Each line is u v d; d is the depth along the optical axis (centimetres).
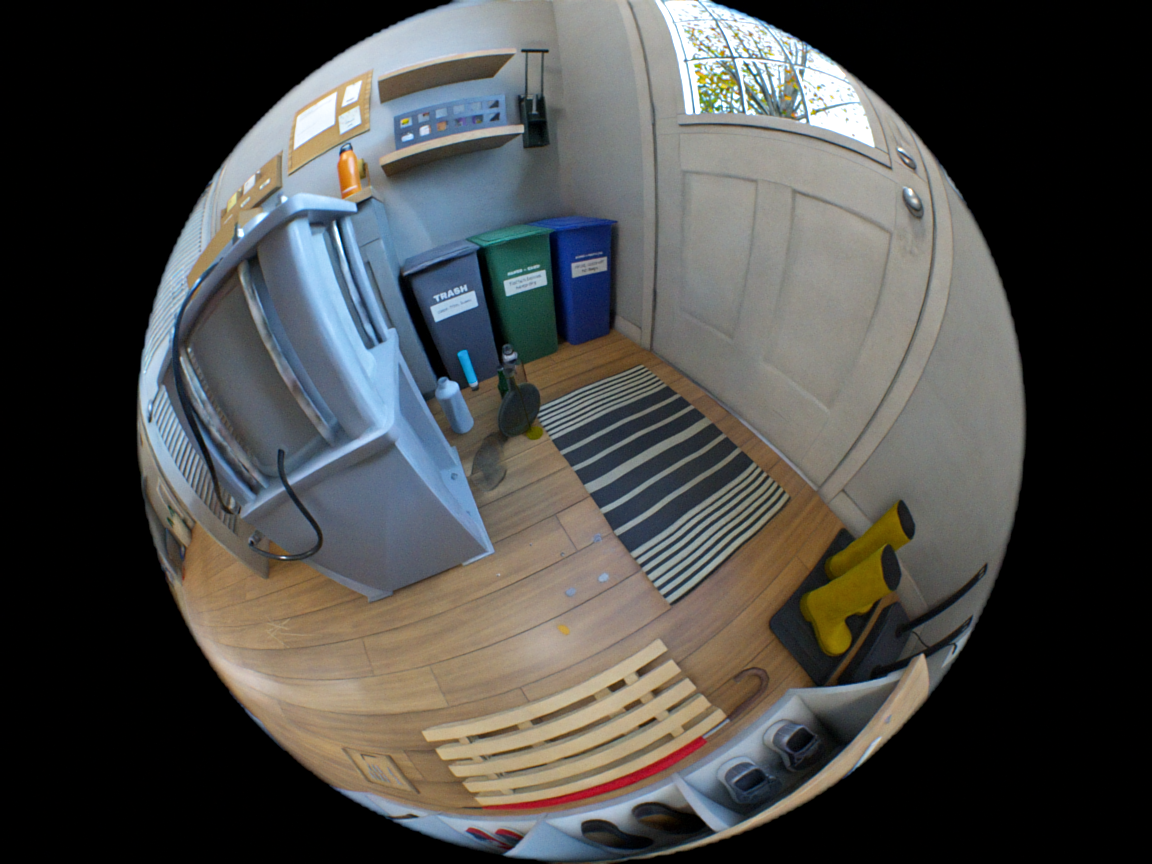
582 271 112.6
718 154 51.0
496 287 100.5
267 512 28.1
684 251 86.5
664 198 78.7
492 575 67.3
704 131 48.0
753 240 61.0
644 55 32.3
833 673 31.1
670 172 69.2
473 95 58.5
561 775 23.9
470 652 52.5
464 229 107.8
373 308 51.2
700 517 74.0
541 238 94.6
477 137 60.9
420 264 80.8
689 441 92.7
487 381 124.0
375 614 56.3
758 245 60.5
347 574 48.5
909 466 39.0
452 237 107.5
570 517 78.3
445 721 36.9
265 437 26.4
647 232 93.6
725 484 80.2
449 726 32.3
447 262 83.6
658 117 55.2
